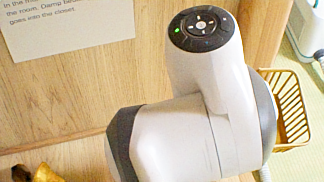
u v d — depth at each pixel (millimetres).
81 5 730
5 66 800
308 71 2109
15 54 780
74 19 751
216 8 502
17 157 1022
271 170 1854
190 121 477
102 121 1028
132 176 412
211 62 475
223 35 478
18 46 767
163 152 472
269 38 889
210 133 472
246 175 1002
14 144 1013
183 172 479
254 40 883
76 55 827
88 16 754
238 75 482
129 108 508
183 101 497
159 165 470
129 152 456
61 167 1011
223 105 475
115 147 471
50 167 1010
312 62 2137
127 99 982
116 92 951
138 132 476
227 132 472
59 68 843
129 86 946
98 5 740
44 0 700
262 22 843
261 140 475
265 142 479
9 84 842
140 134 473
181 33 486
